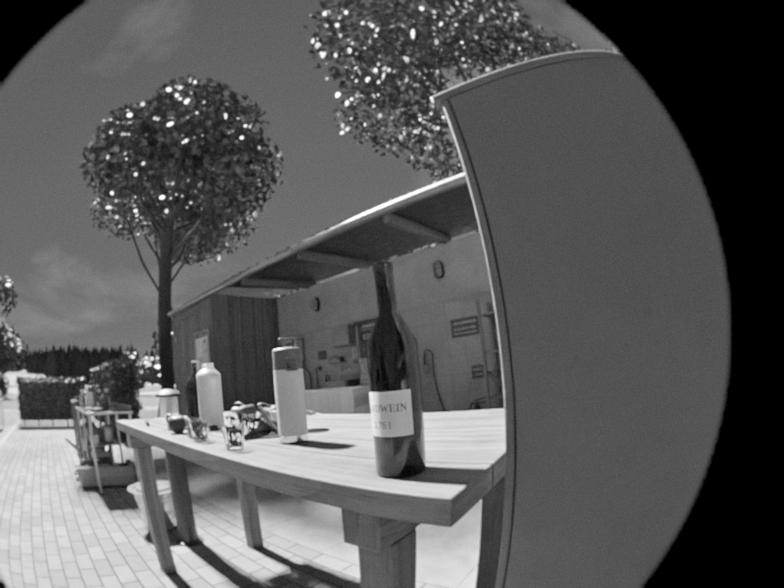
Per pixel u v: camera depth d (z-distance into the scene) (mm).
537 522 325
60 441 4793
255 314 5787
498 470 460
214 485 2950
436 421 919
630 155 241
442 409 3928
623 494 248
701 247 174
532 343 356
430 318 4089
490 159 386
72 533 1484
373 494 423
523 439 355
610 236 281
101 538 1534
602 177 279
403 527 474
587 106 270
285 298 5986
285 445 793
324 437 868
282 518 2131
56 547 1222
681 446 193
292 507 2344
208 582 1255
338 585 1247
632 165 242
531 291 357
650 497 215
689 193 173
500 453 484
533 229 352
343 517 480
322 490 486
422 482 420
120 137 6446
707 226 153
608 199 277
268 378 5780
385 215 3111
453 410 3827
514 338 372
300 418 815
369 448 682
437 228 3708
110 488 2596
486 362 3222
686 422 194
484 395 3570
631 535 220
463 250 3795
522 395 361
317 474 520
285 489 546
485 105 380
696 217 172
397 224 3195
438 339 4007
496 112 370
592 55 227
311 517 2127
